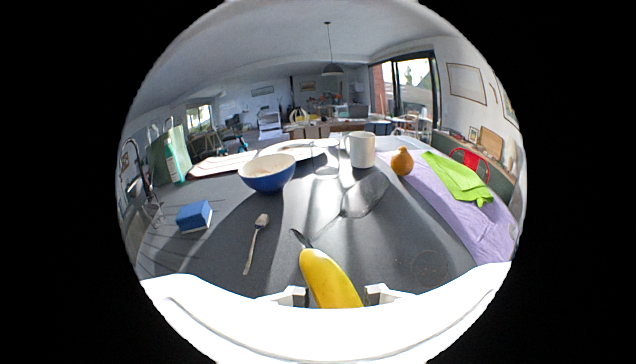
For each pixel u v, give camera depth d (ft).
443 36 2.519
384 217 0.948
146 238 0.662
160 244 0.683
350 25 5.162
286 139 15.619
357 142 1.445
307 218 1.009
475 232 0.629
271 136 17.550
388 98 15.312
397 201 1.070
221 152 2.854
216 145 14.657
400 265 0.635
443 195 1.045
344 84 21.805
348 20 4.504
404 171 1.288
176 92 7.933
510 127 1.356
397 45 7.102
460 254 0.557
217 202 1.224
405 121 7.619
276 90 24.322
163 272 0.467
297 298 0.284
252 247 0.776
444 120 6.175
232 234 0.894
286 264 0.714
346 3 2.619
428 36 3.649
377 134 6.180
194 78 7.669
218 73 9.851
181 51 2.230
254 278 0.631
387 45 7.721
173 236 0.803
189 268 0.597
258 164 1.450
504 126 1.853
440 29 1.933
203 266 0.641
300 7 2.981
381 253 0.721
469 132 4.358
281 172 1.112
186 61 3.817
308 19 4.392
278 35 6.014
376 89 14.717
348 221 0.956
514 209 1.638
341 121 7.626
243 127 25.281
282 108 26.145
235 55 7.260
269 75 18.767
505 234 0.407
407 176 1.358
